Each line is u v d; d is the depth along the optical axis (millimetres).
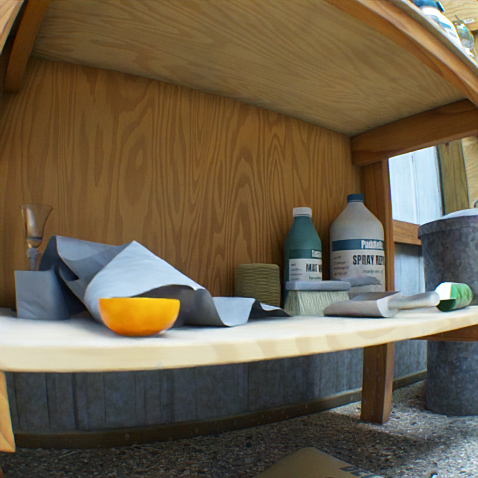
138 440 952
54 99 770
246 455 917
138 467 810
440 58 629
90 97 813
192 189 927
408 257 1671
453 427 947
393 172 1668
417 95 913
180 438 1013
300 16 652
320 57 791
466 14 1550
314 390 1328
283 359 1269
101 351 284
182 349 318
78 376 951
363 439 985
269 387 1227
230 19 671
